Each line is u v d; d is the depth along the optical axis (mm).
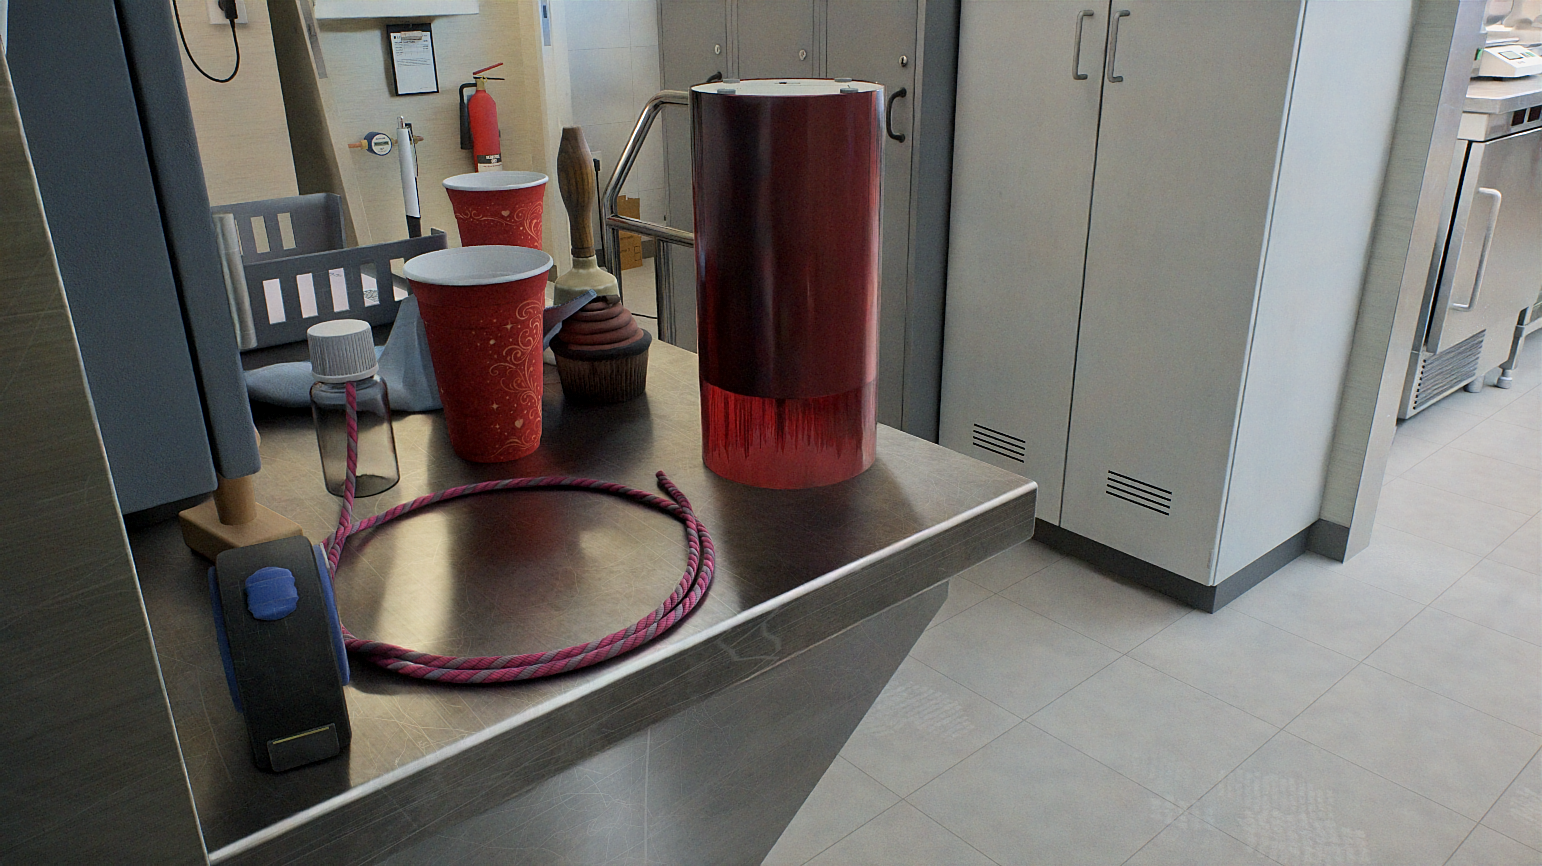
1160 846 1638
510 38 4378
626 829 498
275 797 378
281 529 513
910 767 1805
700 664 473
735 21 2627
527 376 624
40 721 205
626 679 447
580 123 4681
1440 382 2996
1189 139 1956
